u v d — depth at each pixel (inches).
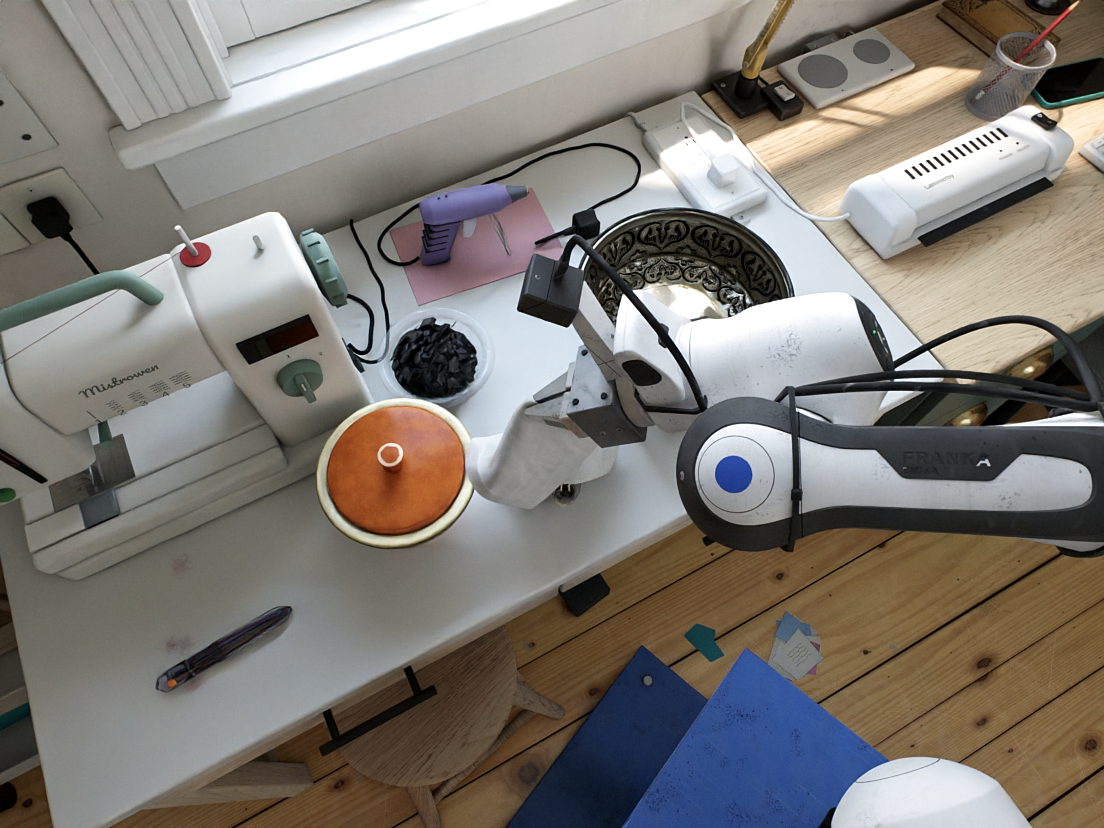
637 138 44.13
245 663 30.55
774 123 45.50
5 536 33.04
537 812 53.88
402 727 40.77
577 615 60.24
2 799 53.27
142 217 35.88
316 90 32.67
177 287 25.49
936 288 39.84
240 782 41.95
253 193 37.83
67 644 30.92
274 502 33.73
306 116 34.86
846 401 20.51
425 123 39.47
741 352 21.26
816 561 62.80
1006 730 56.86
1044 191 42.93
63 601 31.73
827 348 20.03
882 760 28.51
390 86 35.73
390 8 34.95
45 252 34.94
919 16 49.99
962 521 16.00
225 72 32.03
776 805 27.82
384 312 38.48
